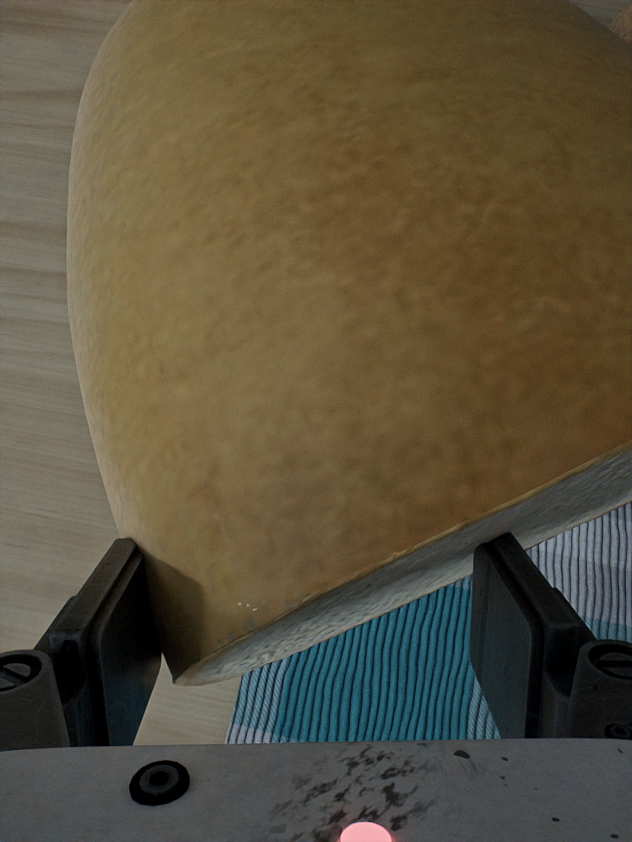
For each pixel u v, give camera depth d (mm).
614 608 261
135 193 140
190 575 119
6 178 366
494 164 114
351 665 247
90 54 422
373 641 251
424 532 100
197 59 145
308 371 110
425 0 139
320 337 110
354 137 121
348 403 106
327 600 114
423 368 104
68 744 80
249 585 110
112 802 62
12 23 435
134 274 135
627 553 272
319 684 243
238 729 235
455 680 246
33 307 324
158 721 238
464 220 110
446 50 129
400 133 119
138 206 138
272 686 242
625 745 70
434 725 238
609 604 262
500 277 106
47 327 319
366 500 103
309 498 106
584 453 96
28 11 442
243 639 113
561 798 61
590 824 58
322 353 110
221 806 61
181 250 128
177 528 121
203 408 119
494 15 138
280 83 132
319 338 110
